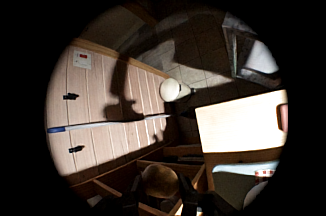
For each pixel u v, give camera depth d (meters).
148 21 1.555
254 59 0.788
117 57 0.862
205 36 1.232
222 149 0.386
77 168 0.524
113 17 1.449
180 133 1.505
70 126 0.508
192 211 0.073
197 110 0.434
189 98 1.384
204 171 0.473
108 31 1.708
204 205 0.094
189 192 0.103
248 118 0.335
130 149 0.838
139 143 0.922
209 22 1.185
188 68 1.389
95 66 0.711
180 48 1.434
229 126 0.370
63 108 0.521
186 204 0.081
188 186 0.120
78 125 0.536
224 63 1.142
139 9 1.304
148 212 0.279
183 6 1.353
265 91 0.939
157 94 1.266
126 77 0.931
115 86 0.826
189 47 1.361
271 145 0.295
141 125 0.977
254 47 0.774
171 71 1.536
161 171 0.128
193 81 1.362
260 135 0.315
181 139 1.412
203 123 0.423
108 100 0.760
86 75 0.655
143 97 1.064
